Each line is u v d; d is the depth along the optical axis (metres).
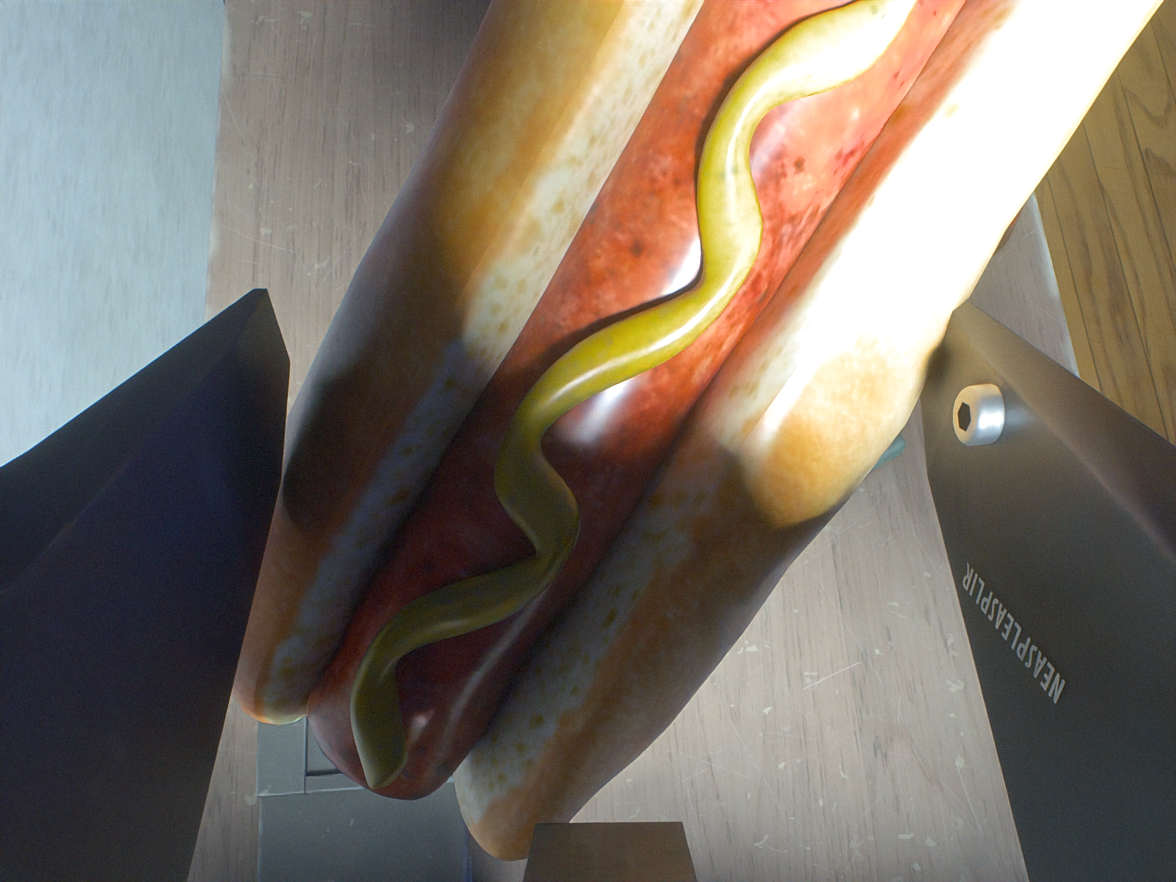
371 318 0.109
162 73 0.660
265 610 0.119
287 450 0.119
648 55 0.095
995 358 0.102
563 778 0.125
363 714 0.116
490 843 0.132
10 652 0.075
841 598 0.451
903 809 0.421
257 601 0.120
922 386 0.117
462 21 0.564
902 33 0.093
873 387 0.108
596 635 0.119
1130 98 1.187
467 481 0.111
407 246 0.106
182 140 0.683
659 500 0.115
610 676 0.119
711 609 0.118
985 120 0.094
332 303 0.510
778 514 0.114
